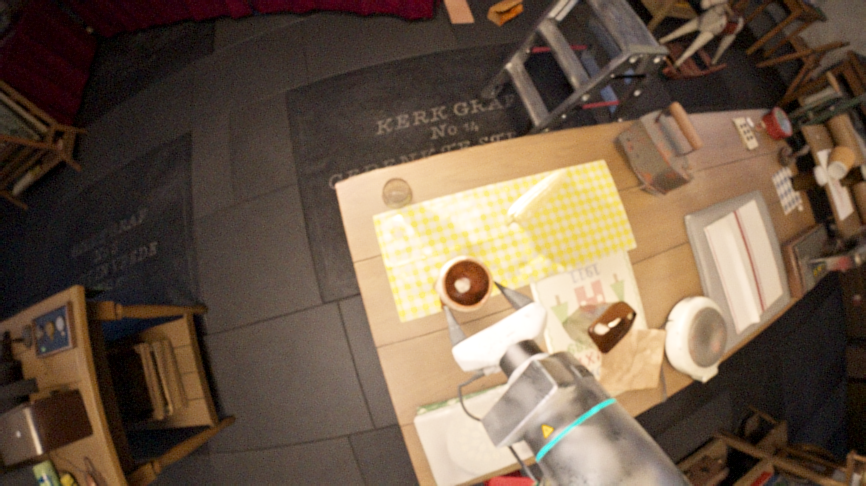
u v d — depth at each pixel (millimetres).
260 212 1397
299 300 1340
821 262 566
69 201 1397
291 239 1380
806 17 1104
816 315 1359
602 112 1517
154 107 1497
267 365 1293
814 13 986
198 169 1430
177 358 1101
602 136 660
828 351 1314
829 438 1195
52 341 537
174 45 1581
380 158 1443
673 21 1706
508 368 299
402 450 1248
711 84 1612
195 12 1457
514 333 329
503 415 242
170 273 1343
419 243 612
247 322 1319
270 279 1351
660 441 1250
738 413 1262
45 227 1366
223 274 1349
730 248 604
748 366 1307
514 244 615
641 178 615
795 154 607
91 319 643
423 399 569
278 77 1517
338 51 1546
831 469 594
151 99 1508
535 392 222
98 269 1334
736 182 658
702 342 513
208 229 1381
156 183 1416
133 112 1495
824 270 562
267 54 1546
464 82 1519
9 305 1265
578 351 585
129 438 1193
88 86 1548
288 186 1426
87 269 1332
